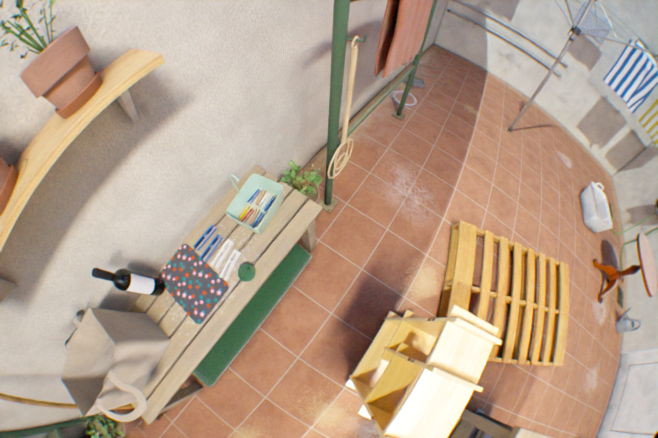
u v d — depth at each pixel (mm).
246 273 740
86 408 282
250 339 1049
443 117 1827
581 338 885
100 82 240
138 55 282
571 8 866
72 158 322
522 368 891
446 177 1517
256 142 963
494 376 900
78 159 339
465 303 1023
